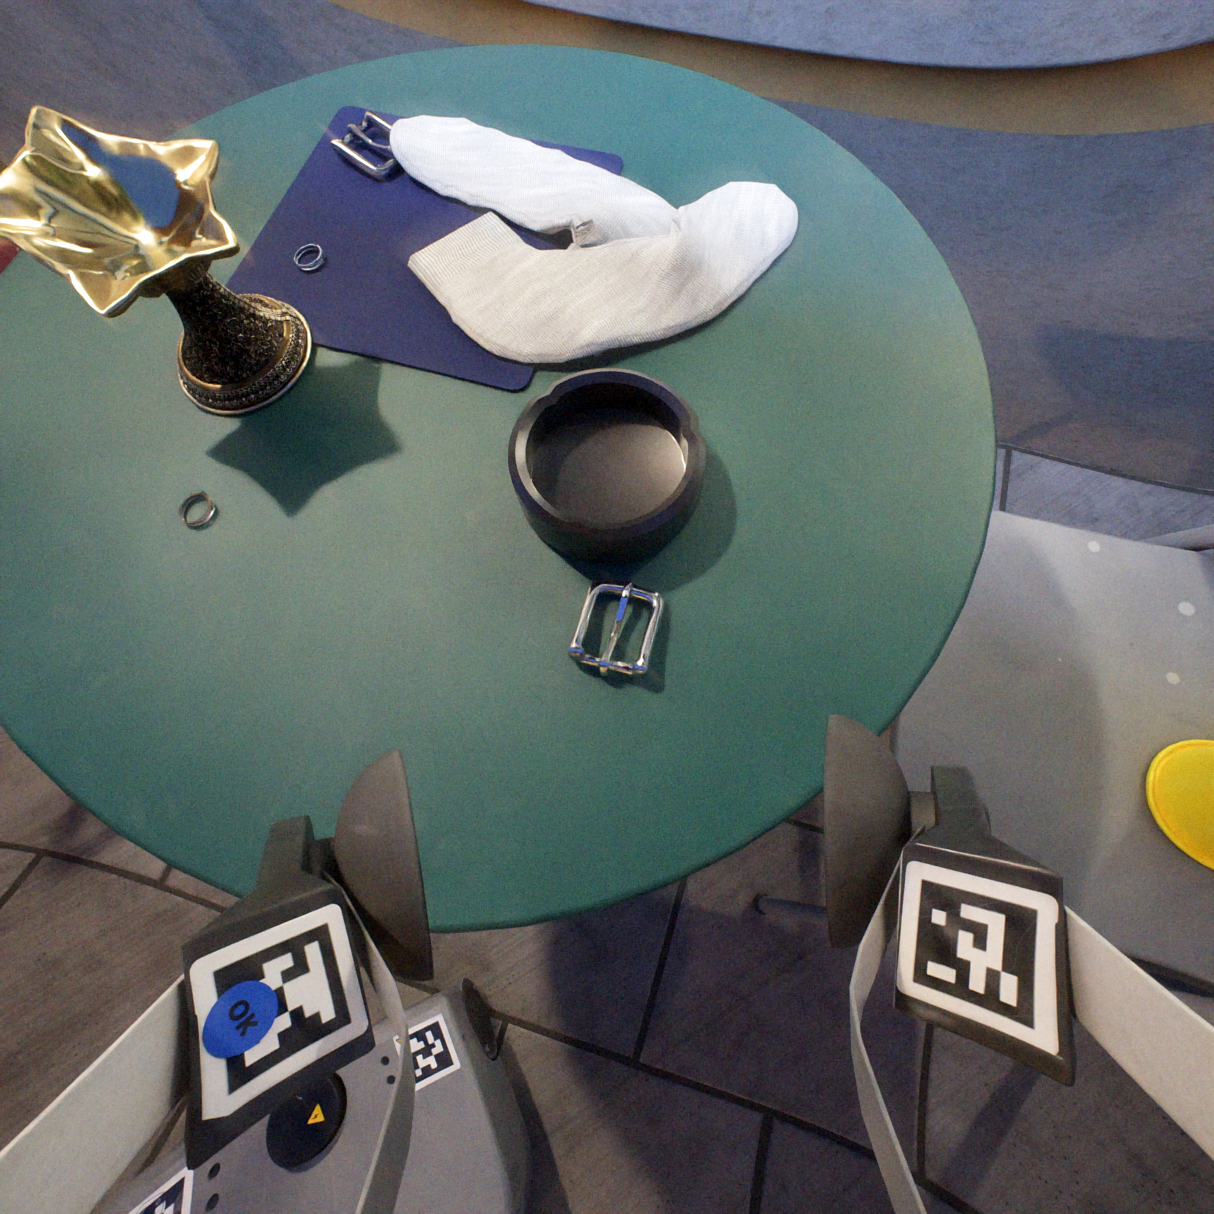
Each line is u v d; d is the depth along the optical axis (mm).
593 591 348
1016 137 782
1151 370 995
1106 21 675
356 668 346
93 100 1173
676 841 313
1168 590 628
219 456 393
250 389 395
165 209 339
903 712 596
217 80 1042
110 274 318
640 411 383
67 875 1001
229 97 1057
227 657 350
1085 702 594
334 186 466
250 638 353
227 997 84
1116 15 673
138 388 413
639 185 450
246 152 483
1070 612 623
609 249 413
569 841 314
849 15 696
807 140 472
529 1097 886
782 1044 899
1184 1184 862
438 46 880
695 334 414
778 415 392
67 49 1119
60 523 381
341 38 917
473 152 463
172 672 348
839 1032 902
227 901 980
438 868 311
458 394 404
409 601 358
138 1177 759
